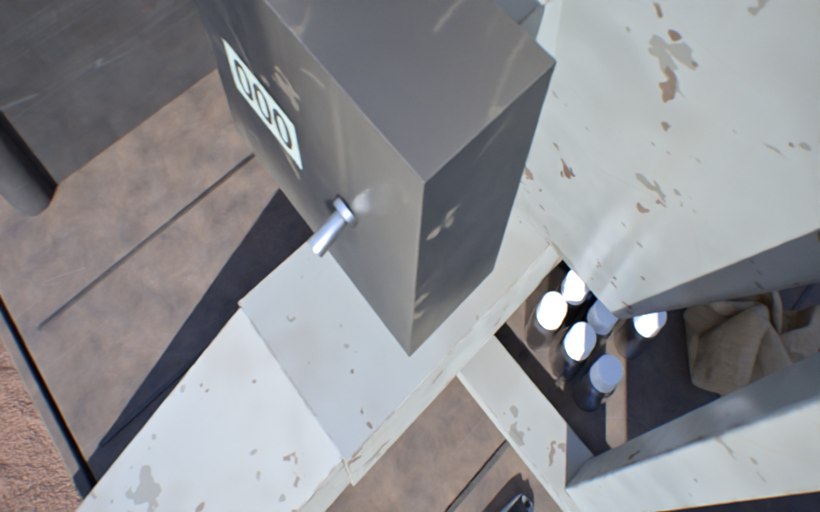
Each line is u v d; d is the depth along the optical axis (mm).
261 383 539
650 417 700
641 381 717
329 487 543
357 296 566
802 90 225
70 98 735
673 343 737
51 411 698
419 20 254
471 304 566
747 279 335
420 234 253
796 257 288
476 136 232
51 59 687
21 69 668
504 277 578
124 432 676
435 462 674
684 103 286
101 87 758
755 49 231
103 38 719
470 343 596
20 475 1593
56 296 738
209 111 854
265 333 550
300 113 296
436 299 336
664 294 437
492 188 288
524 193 552
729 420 327
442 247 286
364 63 244
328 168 306
